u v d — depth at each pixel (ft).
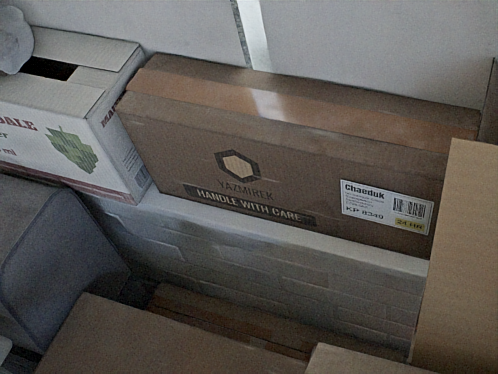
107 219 3.922
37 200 3.200
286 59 2.743
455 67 2.443
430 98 2.635
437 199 2.466
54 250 3.237
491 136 2.132
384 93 2.672
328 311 3.913
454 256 2.111
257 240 3.397
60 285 3.344
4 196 3.245
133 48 2.962
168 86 2.810
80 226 3.429
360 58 2.582
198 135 2.690
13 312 3.055
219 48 2.837
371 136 2.508
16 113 2.866
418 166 2.390
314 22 2.503
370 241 2.947
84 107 2.715
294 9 2.482
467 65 2.413
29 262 3.069
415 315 3.501
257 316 4.149
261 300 4.176
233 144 2.654
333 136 2.530
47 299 3.257
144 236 3.942
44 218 3.140
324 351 2.114
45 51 3.007
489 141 2.109
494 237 2.041
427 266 2.885
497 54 2.318
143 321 3.366
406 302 3.399
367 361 2.082
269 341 4.033
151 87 2.817
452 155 2.000
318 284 3.629
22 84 2.858
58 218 3.229
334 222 2.912
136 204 3.244
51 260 3.227
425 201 2.503
